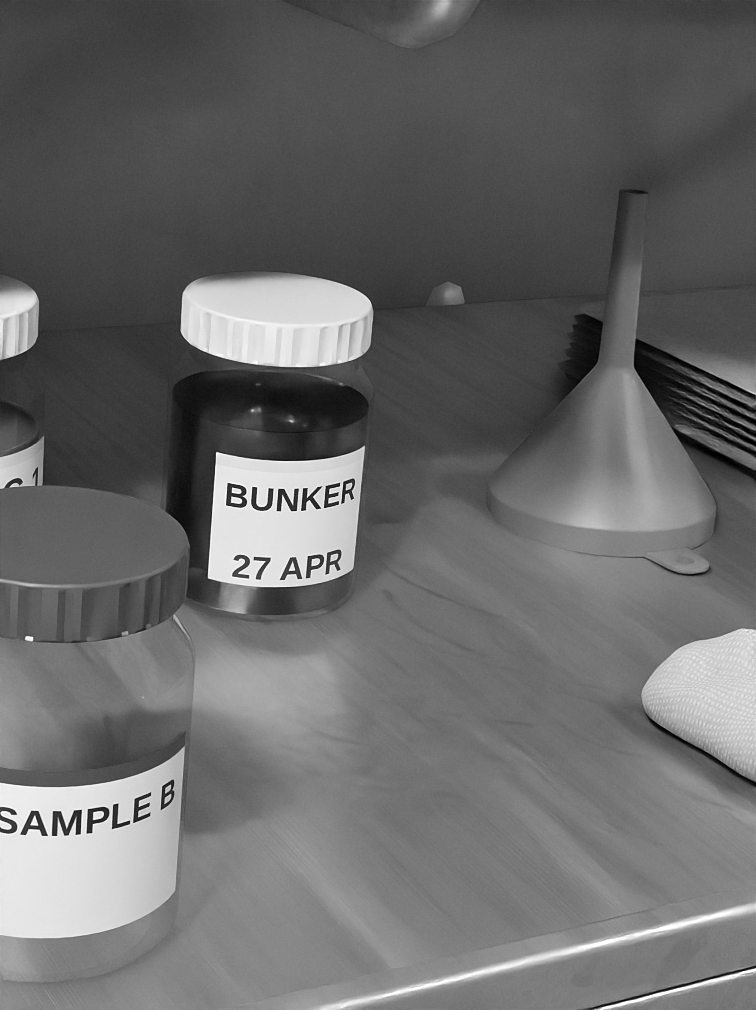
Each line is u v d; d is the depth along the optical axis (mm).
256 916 627
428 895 646
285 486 792
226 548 801
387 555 888
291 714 748
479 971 572
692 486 929
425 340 1174
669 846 686
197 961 603
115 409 1024
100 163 1112
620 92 1253
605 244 1287
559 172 1252
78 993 583
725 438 1038
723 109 1293
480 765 725
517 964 578
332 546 812
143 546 573
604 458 914
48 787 560
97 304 1140
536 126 1233
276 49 1137
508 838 682
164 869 594
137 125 1114
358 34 1157
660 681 760
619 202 909
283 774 707
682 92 1274
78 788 563
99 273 1134
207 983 593
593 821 697
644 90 1260
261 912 629
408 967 570
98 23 1084
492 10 1192
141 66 1104
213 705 748
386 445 1012
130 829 576
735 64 1285
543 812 699
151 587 560
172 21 1103
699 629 847
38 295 1122
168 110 1120
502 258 1254
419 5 603
